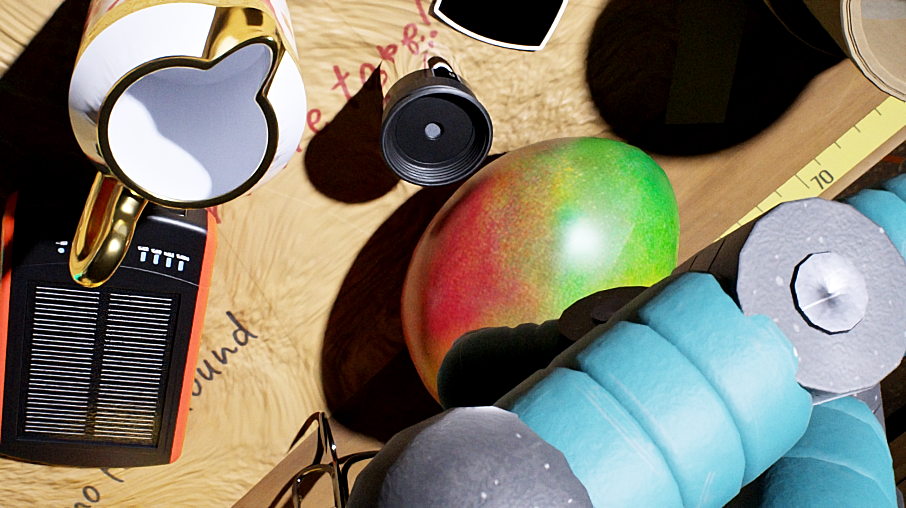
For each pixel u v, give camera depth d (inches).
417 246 18.69
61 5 17.09
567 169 17.45
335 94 18.49
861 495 4.46
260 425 21.98
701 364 4.06
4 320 19.14
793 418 4.17
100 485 22.23
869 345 4.24
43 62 17.53
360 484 3.96
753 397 4.06
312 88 18.37
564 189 17.31
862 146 20.47
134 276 19.02
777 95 19.67
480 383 6.04
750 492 4.53
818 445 4.67
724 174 20.39
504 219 17.37
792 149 20.31
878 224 4.47
